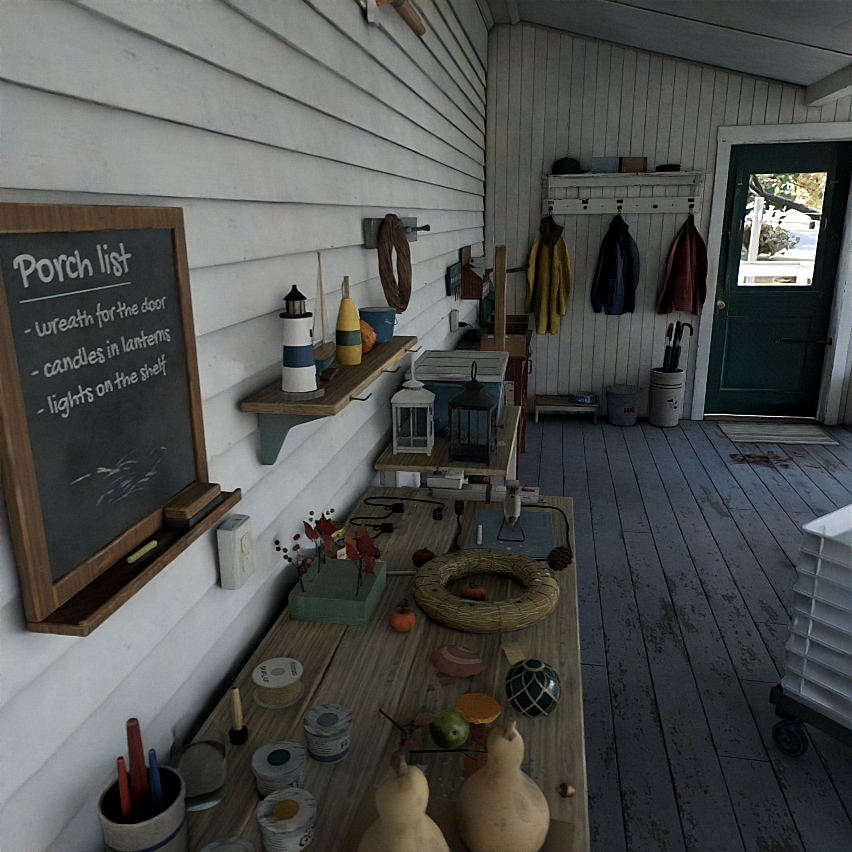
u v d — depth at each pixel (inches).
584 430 219.35
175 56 44.88
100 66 37.35
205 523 43.22
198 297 48.31
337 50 75.56
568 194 218.44
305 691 51.44
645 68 206.30
